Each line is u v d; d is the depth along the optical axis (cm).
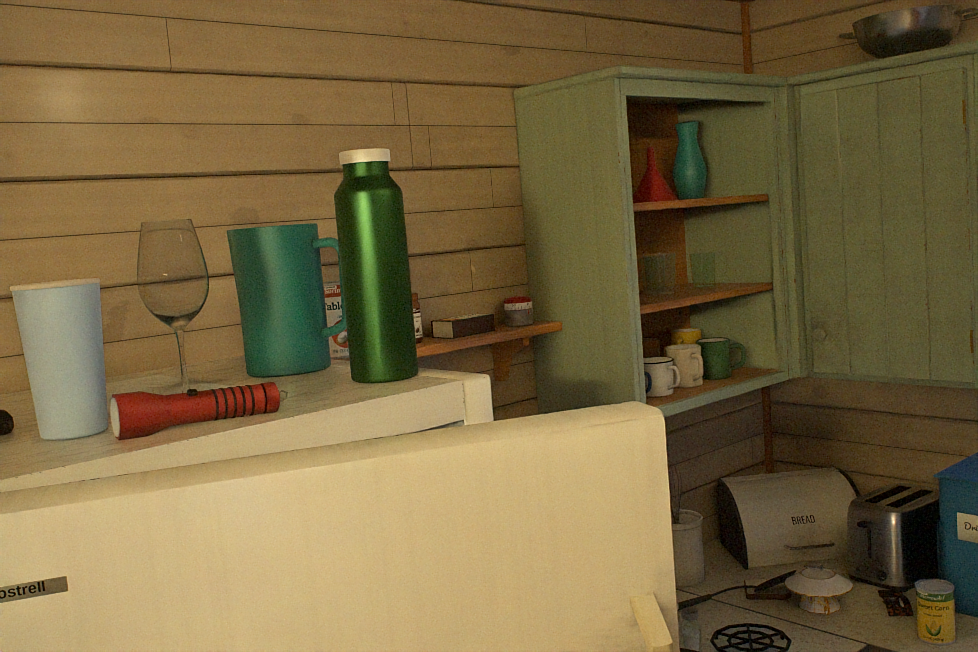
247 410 107.1
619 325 202.1
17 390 150.0
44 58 151.6
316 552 84.8
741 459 279.3
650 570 94.9
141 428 100.6
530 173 216.2
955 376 211.7
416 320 190.7
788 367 239.8
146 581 80.6
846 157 224.3
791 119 235.0
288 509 83.8
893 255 218.8
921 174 211.8
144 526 80.3
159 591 81.0
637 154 244.6
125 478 83.6
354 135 189.9
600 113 198.7
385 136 194.7
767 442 285.7
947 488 209.2
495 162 214.4
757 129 237.8
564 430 91.5
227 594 82.7
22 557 77.6
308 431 107.7
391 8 195.1
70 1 154.0
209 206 170.2
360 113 190.7
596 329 207.1
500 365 213.1
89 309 103.7
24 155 150.0
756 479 265.7
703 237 253.8
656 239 250.3
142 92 162.0
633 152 243.6
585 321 209.2
